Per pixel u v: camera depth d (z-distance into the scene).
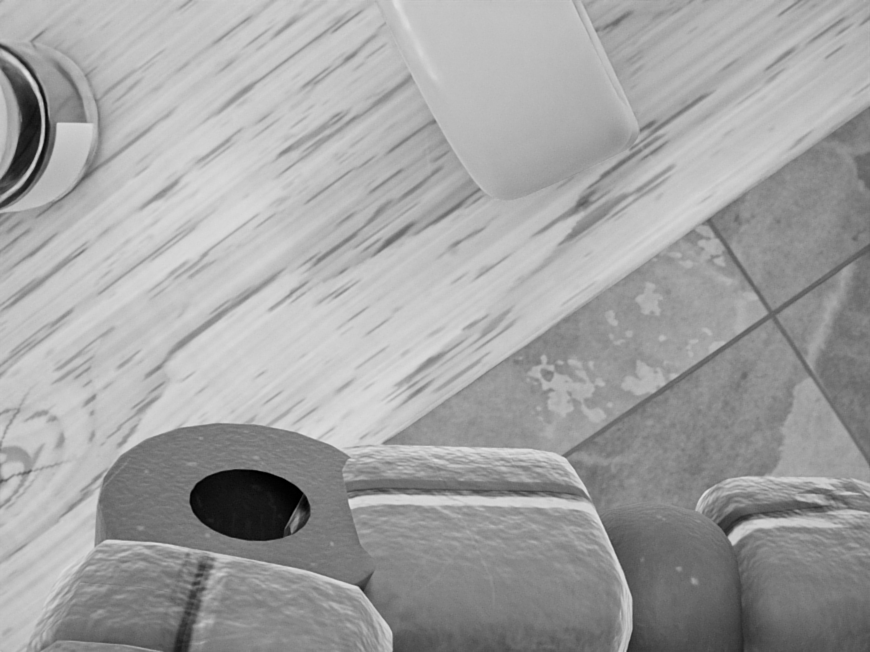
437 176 0.291
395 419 0.297
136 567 0.087
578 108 0.184
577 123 0.186
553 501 0.099
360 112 0.292
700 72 0.284
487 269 0.292
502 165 0.188
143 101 0.297
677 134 0.285
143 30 0.295
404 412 0.296
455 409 1.048
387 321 0.295
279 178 0.295
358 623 0.087
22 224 0.302
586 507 0.100
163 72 0.296
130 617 0.084
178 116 0.296
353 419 0.297
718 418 1.027
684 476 1.033
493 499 0.099
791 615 0.098
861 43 0.280
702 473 1.032
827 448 1.020
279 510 0.105
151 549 0.089
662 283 1.023
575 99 0.183
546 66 0.180
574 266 0.290
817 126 0.282
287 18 0.292
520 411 1.043
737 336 1.021
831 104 0.281
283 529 0.106
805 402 1.019
